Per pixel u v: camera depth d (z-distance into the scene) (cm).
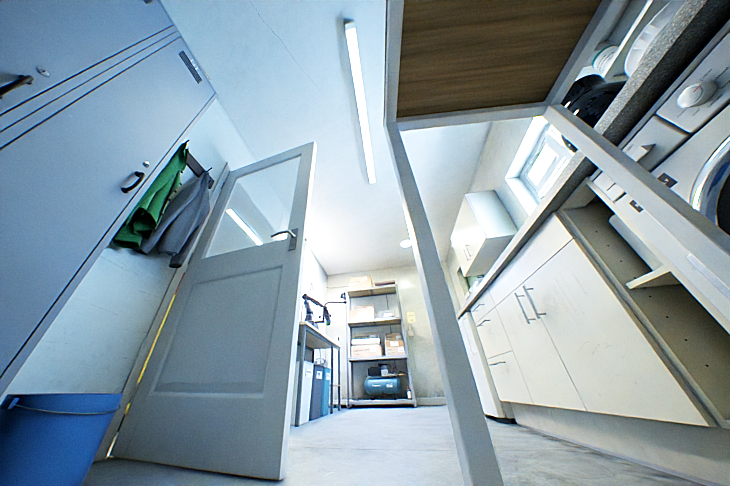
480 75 45.7
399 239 380.2
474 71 45.1
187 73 103.8
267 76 177.0
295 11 145.2
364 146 227.4
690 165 45.3
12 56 49.4
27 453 51.3
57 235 53.8
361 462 83.2
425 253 30.8
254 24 150.1
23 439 51.8
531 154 182.5
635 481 56.6
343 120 209.3
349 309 430.7
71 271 55.6
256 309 103.9
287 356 86.1
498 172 214.7
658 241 52.9
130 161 73.8
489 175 232.5
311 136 222.3
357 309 419.3
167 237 118.2
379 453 94.1
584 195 75.6
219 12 144.2
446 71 45.1
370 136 223.6
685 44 42.0
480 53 42.5
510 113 50.0
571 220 78.9
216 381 90.6
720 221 39.9
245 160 225.0
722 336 52.5
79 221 58.5
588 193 74.8
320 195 291.5
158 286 120.3
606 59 88.2
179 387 95.4
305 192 140.0
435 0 36.3
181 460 77.6
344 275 479.6
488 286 149.8
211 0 139.3
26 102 50.9
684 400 50.4
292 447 106.6
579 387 81.6
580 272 75.7
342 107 199.2
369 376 362.6
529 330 109.3
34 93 52.4
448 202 305.8
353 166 254.2
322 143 229.2
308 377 202.1
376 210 317.9
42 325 49.3
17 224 47.6
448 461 80.7
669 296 59.6
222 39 156.2
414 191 37.8
